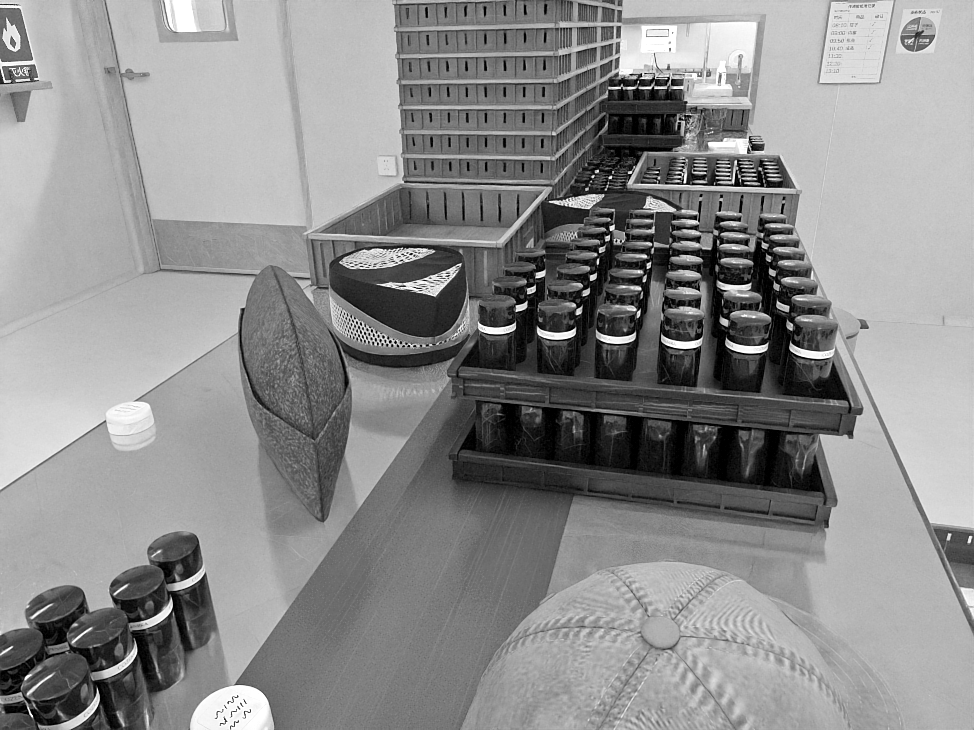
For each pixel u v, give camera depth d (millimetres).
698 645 304
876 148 2959
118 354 3041
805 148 3023
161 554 446
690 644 305
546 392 574
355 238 1077
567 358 579
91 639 384
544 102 1339
